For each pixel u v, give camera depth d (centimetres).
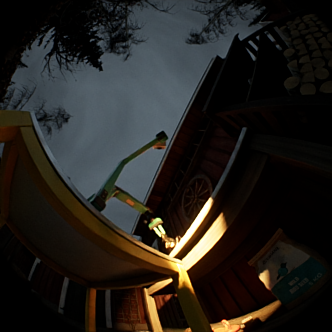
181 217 155.3
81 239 15.8
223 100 97.2
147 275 24.0
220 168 124.2
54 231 13.2
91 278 20.4
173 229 159.7
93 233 12.7
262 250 29.5
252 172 31.0
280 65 64.0
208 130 168.1
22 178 8.6
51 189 9.5
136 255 16.7
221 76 81.2
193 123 220.5
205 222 39.0
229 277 49.6
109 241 14.2
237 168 36.3
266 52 55.4
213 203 37.2
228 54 78.7
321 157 10.8
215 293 46.4
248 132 34.1
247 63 98.9
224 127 109.5
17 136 5.2
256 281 31.1
